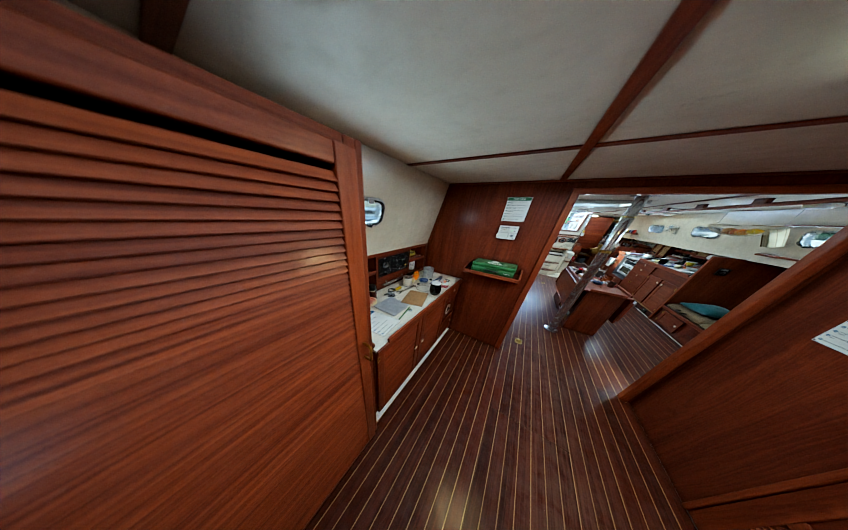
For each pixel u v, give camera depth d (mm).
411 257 1546
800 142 447
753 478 657
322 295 362
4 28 104
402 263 1410
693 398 918
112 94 133
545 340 1841
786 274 741
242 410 309
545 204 1082
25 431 155
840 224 1299
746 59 243
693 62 252
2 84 197
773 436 653
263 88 368
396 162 819
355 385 603
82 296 156
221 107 176
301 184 259
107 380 178
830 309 648
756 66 252
